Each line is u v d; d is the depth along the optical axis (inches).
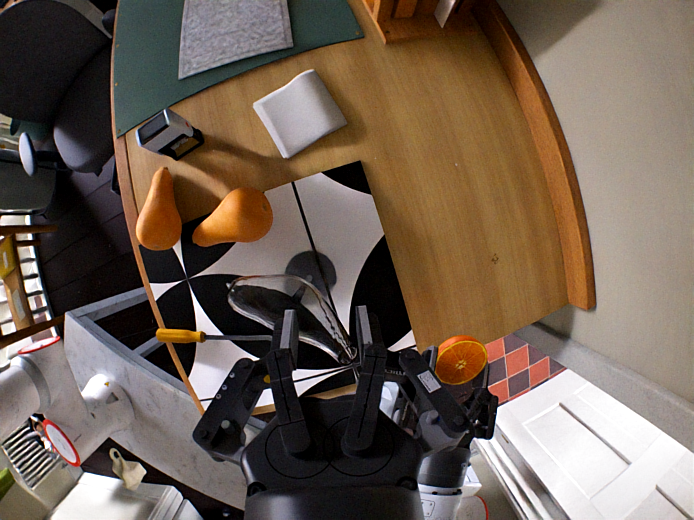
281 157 14.91
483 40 14.24
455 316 15.94
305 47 14.09
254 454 4.30
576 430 36.70
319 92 14.03
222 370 15.90
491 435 11.49
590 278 13.91
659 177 7.25
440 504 8.78
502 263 15.69
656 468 16.37
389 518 2.75
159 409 20.10
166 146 12.83
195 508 57.65
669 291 7.82
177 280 15.32
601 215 12.23
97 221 49.34
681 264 6.84
